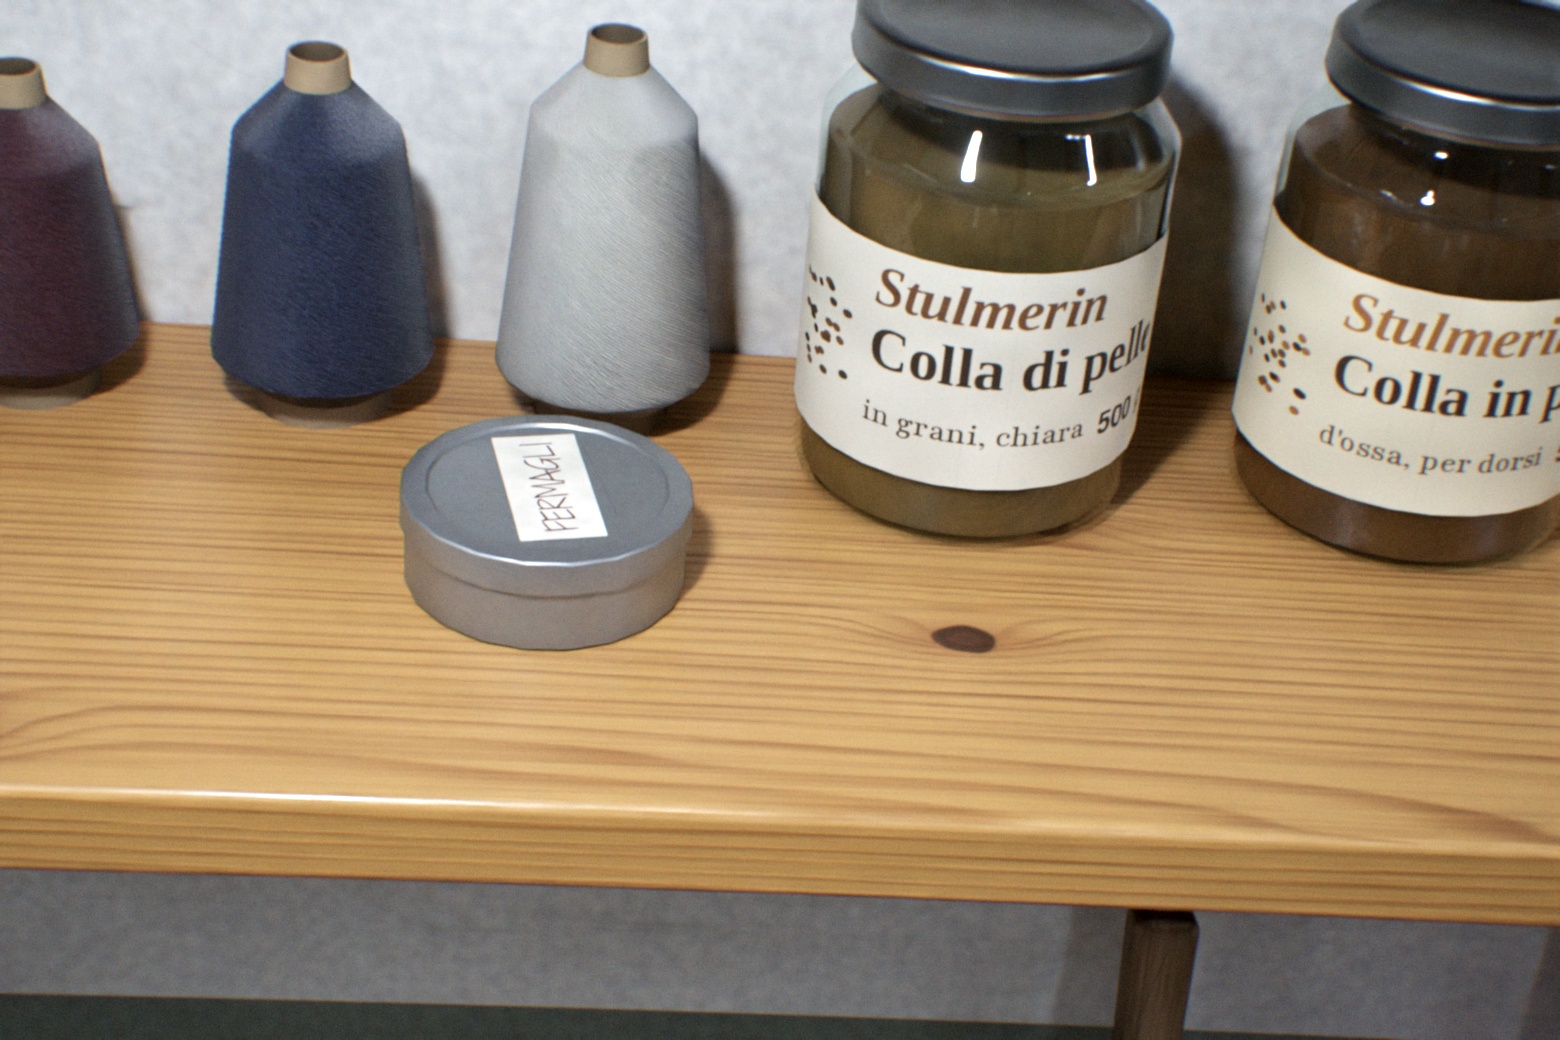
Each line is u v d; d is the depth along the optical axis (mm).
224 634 623
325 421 708
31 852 578
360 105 675
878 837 585
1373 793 606
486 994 899
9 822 574
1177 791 600
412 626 632
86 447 691
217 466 688
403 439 708
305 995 896
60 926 876
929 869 590
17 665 607
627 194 671
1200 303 769
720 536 678
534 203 681
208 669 611
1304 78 734
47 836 576
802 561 671
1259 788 604
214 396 719
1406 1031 923
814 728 610
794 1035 914
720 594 655
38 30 713
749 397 743
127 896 871
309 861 582
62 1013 896
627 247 678
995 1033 917
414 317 700
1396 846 592
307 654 619
